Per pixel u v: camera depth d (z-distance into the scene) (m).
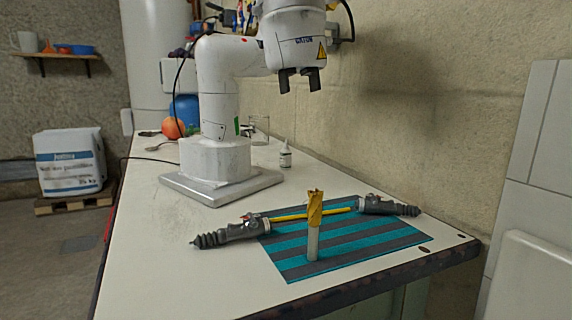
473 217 0.436
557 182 0.334
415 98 0.515
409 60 0.520
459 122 0.443
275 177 0.615
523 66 0.363
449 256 0.391
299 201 0.537
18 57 2.165
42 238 1.831
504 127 0.387
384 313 0.460
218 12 1.770
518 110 0.371
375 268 0.352
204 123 0.562
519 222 0.373
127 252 0.372
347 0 0.662
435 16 0.466
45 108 2.306
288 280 0.324
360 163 0.669
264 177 0.609
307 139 0.890
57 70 2.280
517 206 0.373
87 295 1.370
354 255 0.372
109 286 0.312
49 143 2.031
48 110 2.318
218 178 0.560
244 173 0.588
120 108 2.526
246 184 0.567
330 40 0.343
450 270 0.479
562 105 0.324
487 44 0.399
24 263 1.589
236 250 0.382
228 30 1.597
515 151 0.370
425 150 0.504
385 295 0.450
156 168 0.707
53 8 2.179
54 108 2.332
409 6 0.509
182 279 0.325
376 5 0.581
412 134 0.527
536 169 0.351
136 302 0.291
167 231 0.424
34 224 1.996
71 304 1.315
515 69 0.371
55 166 2.074
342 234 0.422
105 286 0.312
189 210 0.491
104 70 2.411
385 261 0.366
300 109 0.914
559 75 0.324
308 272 0.338
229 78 0.545
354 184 0.629
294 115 0.953
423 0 0.483
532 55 0.354
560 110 0.325
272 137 1.099
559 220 0.335
